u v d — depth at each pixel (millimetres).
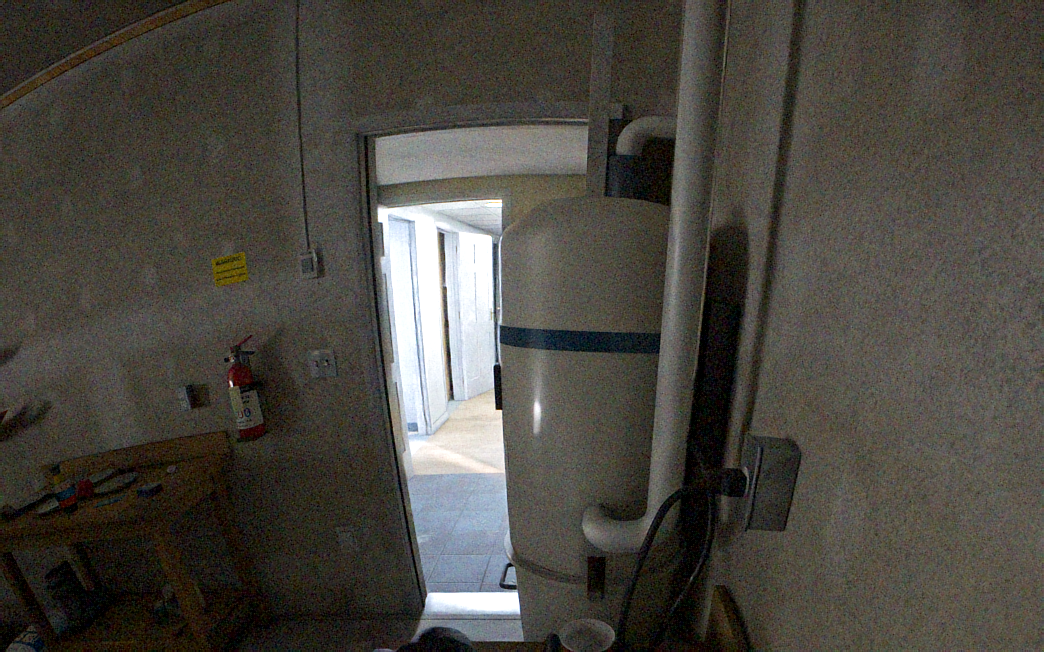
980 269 234
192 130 996
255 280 1411
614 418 755
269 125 1066
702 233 519
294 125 1088
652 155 1313
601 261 609
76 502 1394
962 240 243
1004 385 236
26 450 1575
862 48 278
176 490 1504
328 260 1422
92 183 986
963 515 286
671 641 1457
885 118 282
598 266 613
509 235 634
